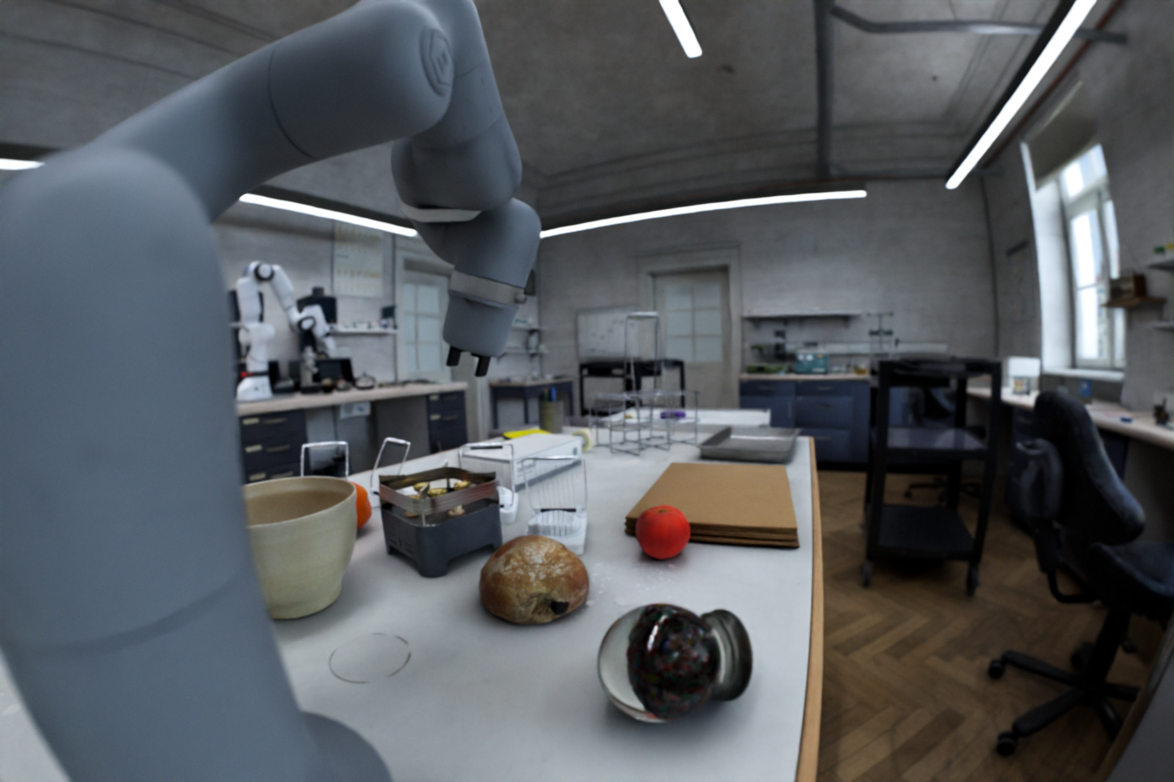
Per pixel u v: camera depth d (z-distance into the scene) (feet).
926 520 6.289
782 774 0.570
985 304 10.943
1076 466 2.073
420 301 14.445
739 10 6.879
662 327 17.070
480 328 1.395
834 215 13.062
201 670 0.212
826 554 6.934
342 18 0.503
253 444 5.854
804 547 1.516
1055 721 2.189
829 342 13.624
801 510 1.909
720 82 9.701
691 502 1.895
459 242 1.341
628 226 16.609
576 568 1.216
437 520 1.480
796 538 1.586
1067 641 3.104
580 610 1.209
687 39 6.006
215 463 0.264
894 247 12.239
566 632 1.096
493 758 0.654
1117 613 1.961
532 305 18.428
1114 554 1.914
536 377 17.814
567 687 0.871
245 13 5.260
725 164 14.482
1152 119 2.863
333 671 0.855
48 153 2.890
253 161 0.621
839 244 13.110
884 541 5.799
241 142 0.576
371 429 10.876
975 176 10.509
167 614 0.198
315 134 0.604
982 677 3.175
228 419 0.289
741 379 13.090
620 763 0.645
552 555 1.203
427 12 0.570
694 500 1.920
